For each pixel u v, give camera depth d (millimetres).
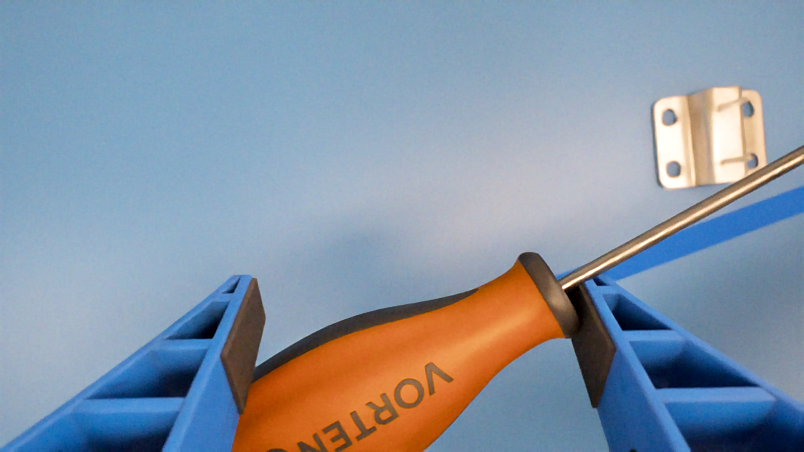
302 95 353
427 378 98
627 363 85
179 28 347
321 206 355
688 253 369
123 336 351
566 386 368
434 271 361
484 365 101
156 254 351
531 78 360
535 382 366
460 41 357
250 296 105
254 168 352
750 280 372
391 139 356
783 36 368
